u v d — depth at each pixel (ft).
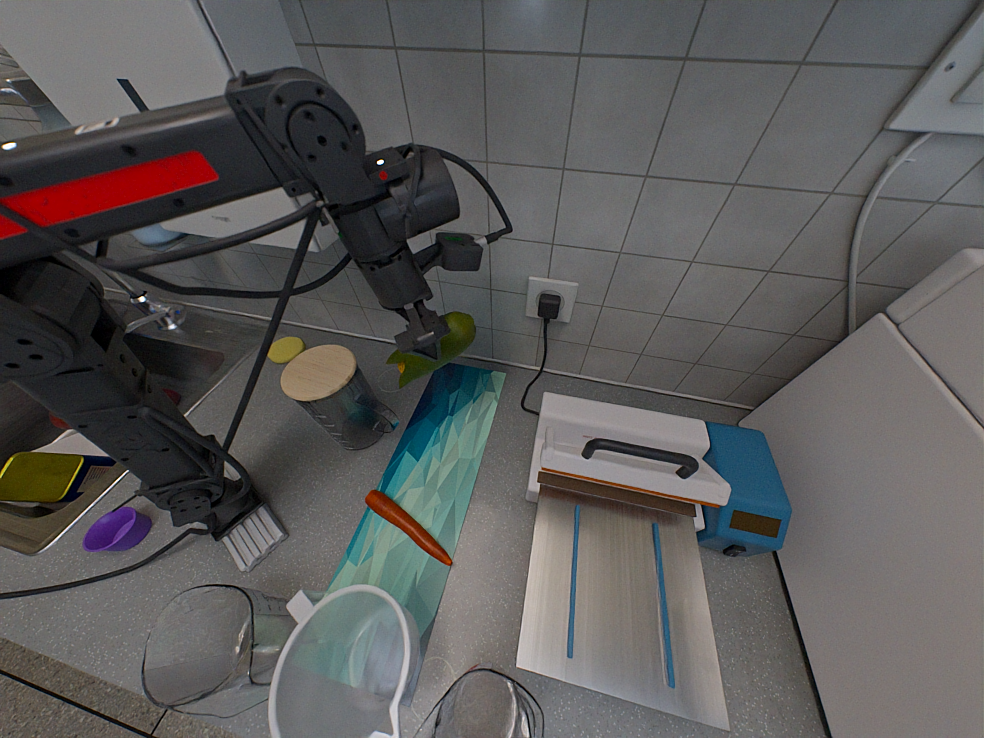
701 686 1.043
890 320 1.152
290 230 1.337
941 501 0.909
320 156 0.684
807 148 1.021
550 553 1.291
